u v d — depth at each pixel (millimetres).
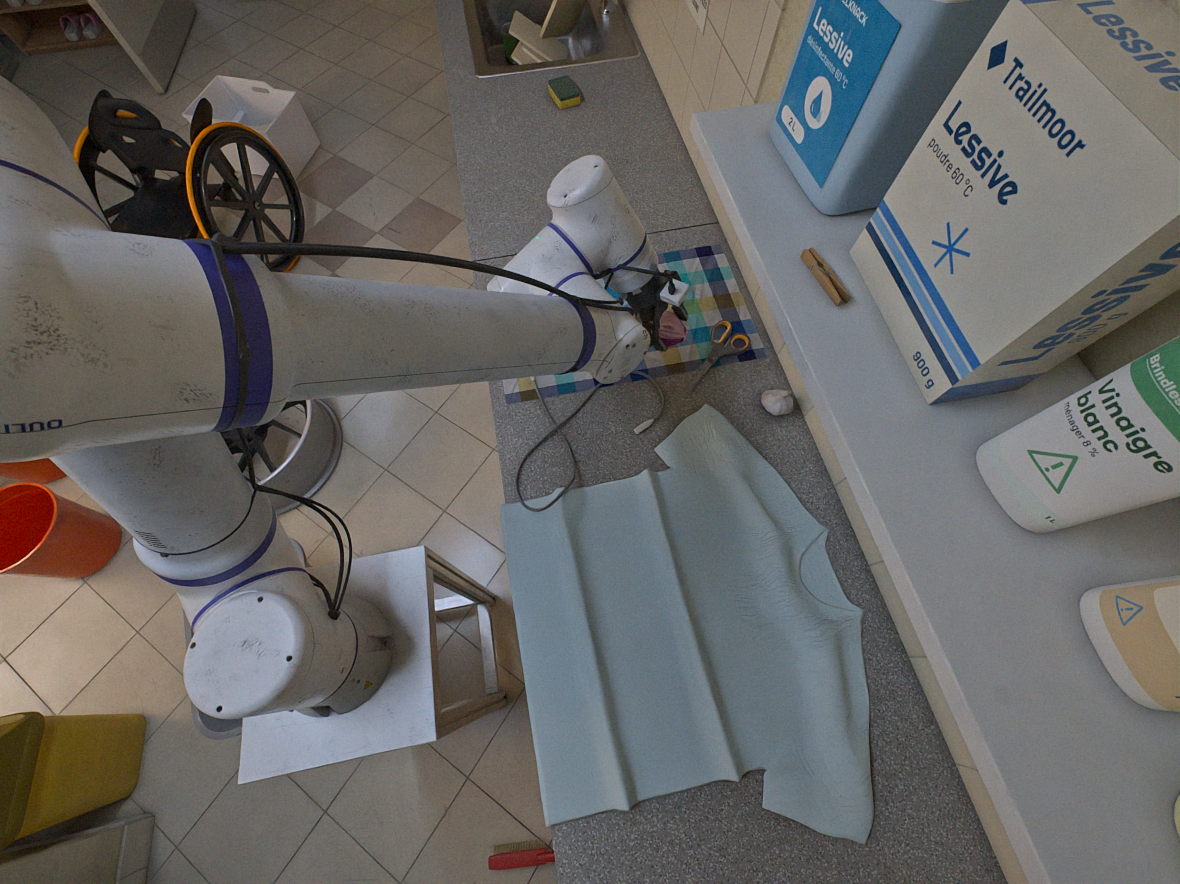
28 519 1714
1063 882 314
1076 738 346
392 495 1884
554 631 828
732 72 1024
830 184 529
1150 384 296
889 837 713
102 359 259
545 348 557
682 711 778
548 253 717
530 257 723
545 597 851
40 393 244
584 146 1347
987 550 401
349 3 3342
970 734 357
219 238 319
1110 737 346
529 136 1366
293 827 1458
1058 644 371
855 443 441
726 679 796
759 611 837
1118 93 283
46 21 3195
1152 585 334
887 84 432
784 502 919
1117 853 319
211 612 683
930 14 383
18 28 3066
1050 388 463
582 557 870
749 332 1084
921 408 456
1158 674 329
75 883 1235
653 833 717
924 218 427
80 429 269
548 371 599
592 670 782
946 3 374
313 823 1461
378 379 414
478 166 1317
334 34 3188
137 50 2756
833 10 466
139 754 1527
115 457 457
